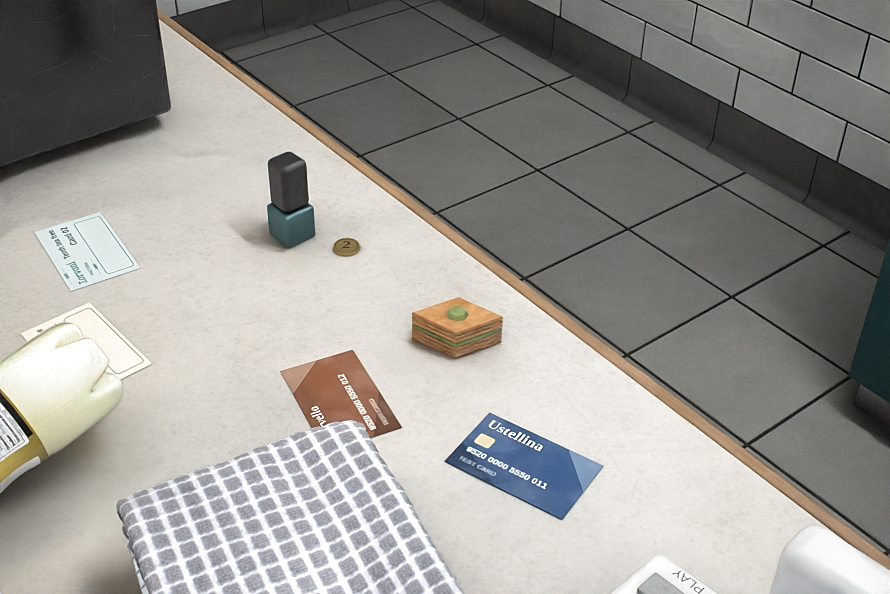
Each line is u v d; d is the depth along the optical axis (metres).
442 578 0.572
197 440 0.749
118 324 0.839
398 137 2.847
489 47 3.240
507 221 2.571
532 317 0.854
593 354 0.823
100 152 1.024
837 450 2.034
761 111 2.673
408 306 0.862
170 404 0.775
